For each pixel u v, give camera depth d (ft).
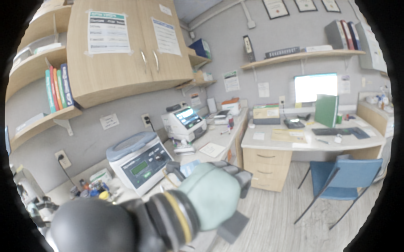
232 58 3.748
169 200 0.228
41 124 0.429
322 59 1.742
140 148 1.243
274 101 3.414
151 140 1.528
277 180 2.433
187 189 0.280
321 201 1.389
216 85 4.695
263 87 3.487
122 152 1.142
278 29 2.271
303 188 2.210
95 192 0.972
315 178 1.366
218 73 4.392
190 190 0.273
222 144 1.961
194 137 2.385
